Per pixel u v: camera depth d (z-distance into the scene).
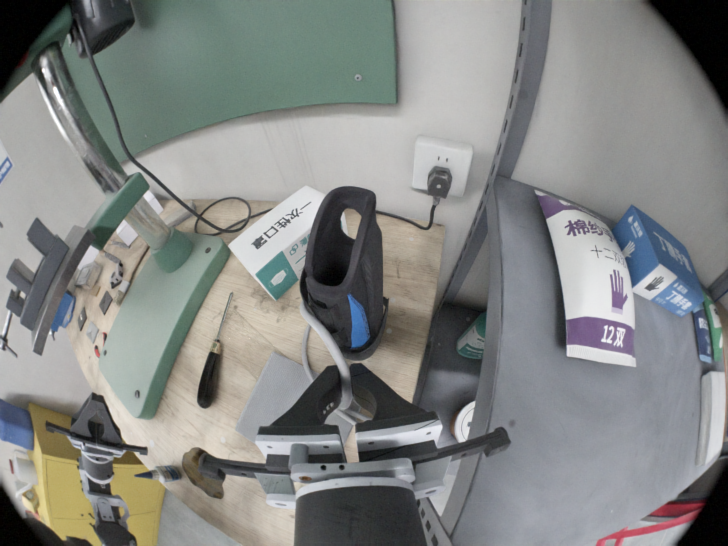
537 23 0.090
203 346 0.364
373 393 0.138
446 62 0.196
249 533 0.198
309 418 0.120
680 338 0.121
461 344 0.583
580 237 0.179
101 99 0.225
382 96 0.246
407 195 0.425
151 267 0.432
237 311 0.394
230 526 0.202
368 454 0.099
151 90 0.245
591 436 0.122
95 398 0.145
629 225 0.187
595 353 0.143
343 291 0.164
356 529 0.052
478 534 0.103
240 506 0.224
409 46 0.191
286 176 0.467
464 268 0.542
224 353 0.355
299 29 0.172
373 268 0.176
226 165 0.472
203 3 0.106
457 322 0.672
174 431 0.284
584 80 0.119
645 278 0.154
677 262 0.119
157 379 0.307
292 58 0.213
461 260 0.477
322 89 0.254
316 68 0.225
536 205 0.271
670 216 0.151
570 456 0.119
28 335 0.287
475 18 0.125
